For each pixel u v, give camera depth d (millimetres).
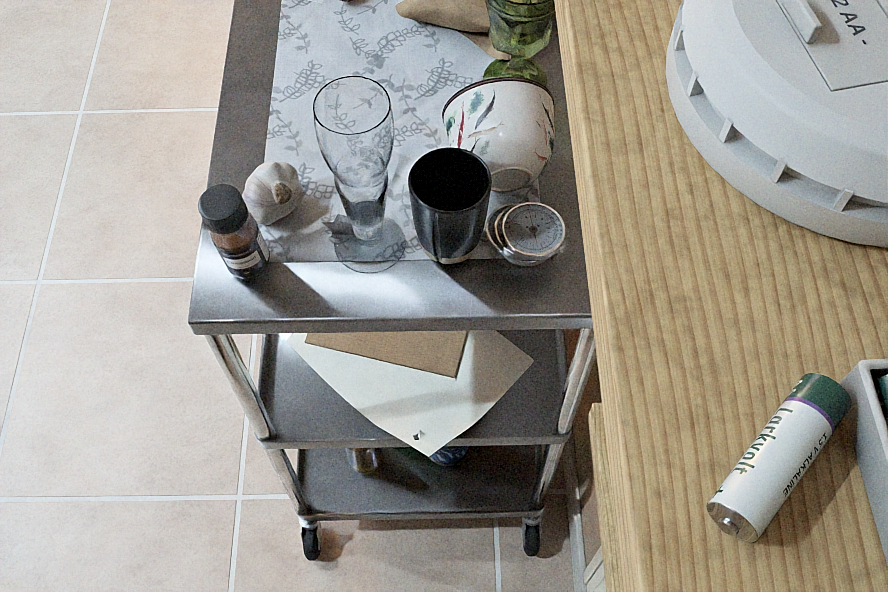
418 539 1584
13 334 1790
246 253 824
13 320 1806
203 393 1725
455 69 1003
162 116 2078
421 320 846
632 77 301
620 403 242
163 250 1891
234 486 1632
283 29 1035
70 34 2215
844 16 260
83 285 1847
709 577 218
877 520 223
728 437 236
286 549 1575
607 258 265
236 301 854
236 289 860
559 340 1224
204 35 2211
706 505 227
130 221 1928
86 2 2273
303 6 1055
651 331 252
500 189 886
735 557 220
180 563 1562
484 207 798
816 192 256
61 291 1840
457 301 853
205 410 1707
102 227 1921
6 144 2038
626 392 243
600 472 806
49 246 1898
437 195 862
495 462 1506
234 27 1039
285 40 1026
